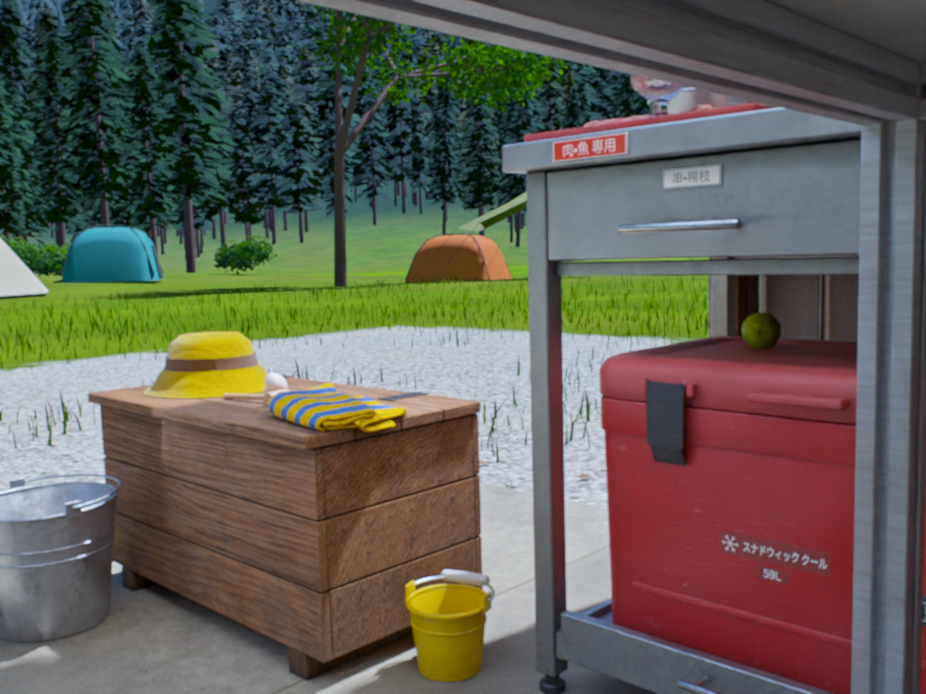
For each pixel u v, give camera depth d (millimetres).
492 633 1636
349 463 1448
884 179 834
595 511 2382
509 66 21734
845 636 1105
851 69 715
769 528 1159
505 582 1888
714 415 1191
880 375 853
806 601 1135
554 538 1375
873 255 839
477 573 1686
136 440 1814
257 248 48130
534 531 1393
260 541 1527
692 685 1173
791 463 1128
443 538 1615
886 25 658
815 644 1134
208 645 1619
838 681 1118
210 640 1640
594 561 2000
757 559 1176
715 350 1372
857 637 883
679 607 1268
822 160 1033
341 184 20033
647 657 1268
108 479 1924
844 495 1086
